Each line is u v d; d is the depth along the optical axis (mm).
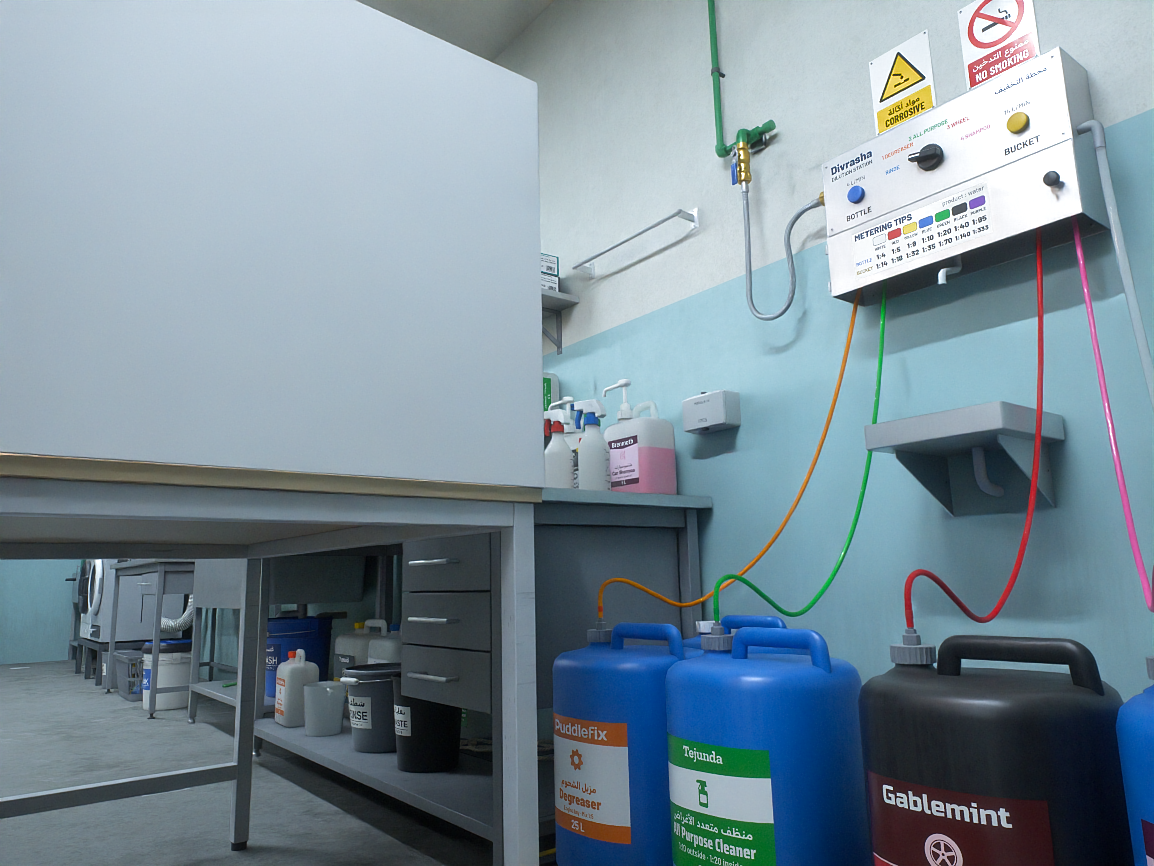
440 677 1894
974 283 1697
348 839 2206
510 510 1261
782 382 2075
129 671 5542
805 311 2038
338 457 1079
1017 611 1570
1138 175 1472
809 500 1977
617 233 2676
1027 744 912
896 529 1787
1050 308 1572
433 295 1214
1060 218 1450
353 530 1727
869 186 1777
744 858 1185
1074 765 907
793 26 2153
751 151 2216
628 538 2107
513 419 1272
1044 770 904
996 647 1057
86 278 922
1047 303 1577
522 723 1215
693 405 2229
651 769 1438
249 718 2201
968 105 1611
